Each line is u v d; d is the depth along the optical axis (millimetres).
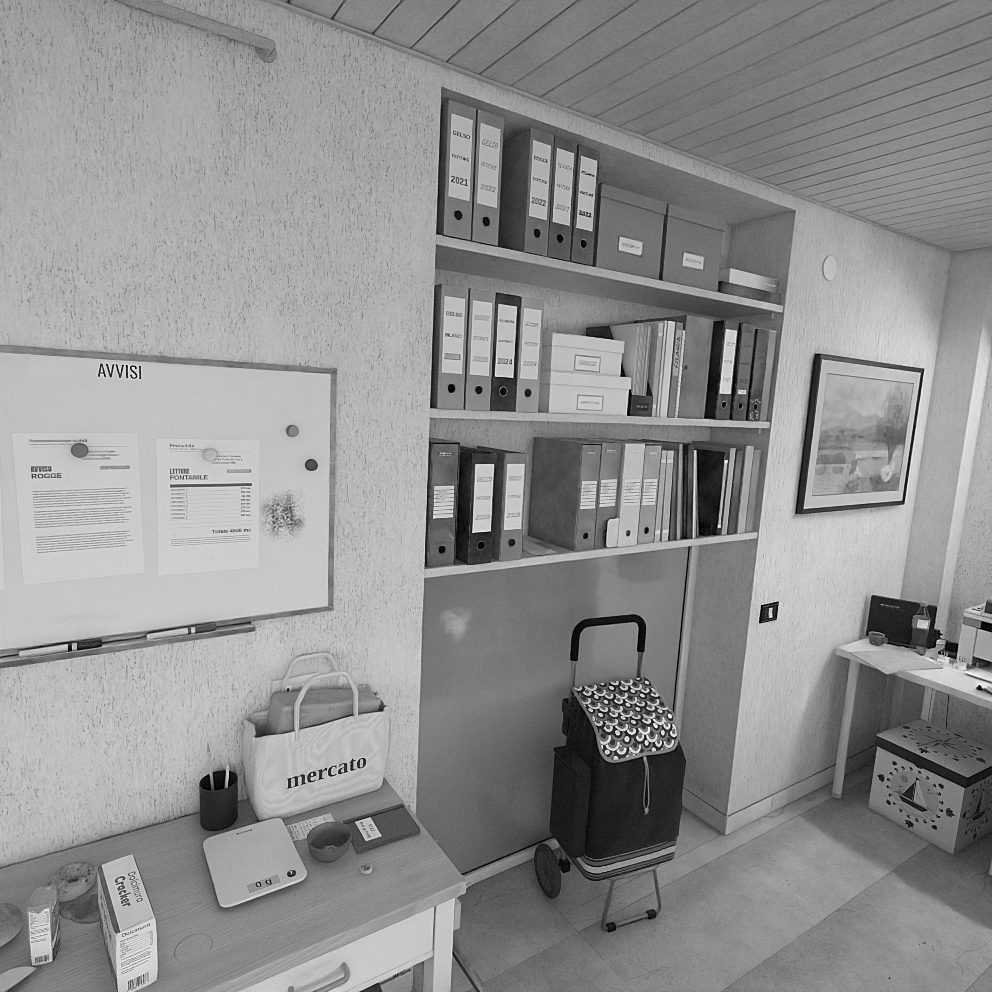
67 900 1230
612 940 2181
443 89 1590
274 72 1373
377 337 1587
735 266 2610
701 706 2842
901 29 1340
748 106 1708
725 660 2726
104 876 1145
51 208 1204
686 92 1650
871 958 2160
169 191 1302
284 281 1448
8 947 1129
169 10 1223
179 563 1408
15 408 1211
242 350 1423
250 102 1357
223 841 1393
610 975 2046
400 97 1527
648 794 2169
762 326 2520
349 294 1533
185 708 1472
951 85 1551
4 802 1308
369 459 1624
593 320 2306
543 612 2410
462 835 2361
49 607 1289
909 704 3300
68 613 1309
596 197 1880
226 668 1509
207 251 1356
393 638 1739
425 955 1339
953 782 2683
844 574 2979
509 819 2476
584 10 1329
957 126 1764
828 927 2283
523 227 1772
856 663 2954
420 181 1586
